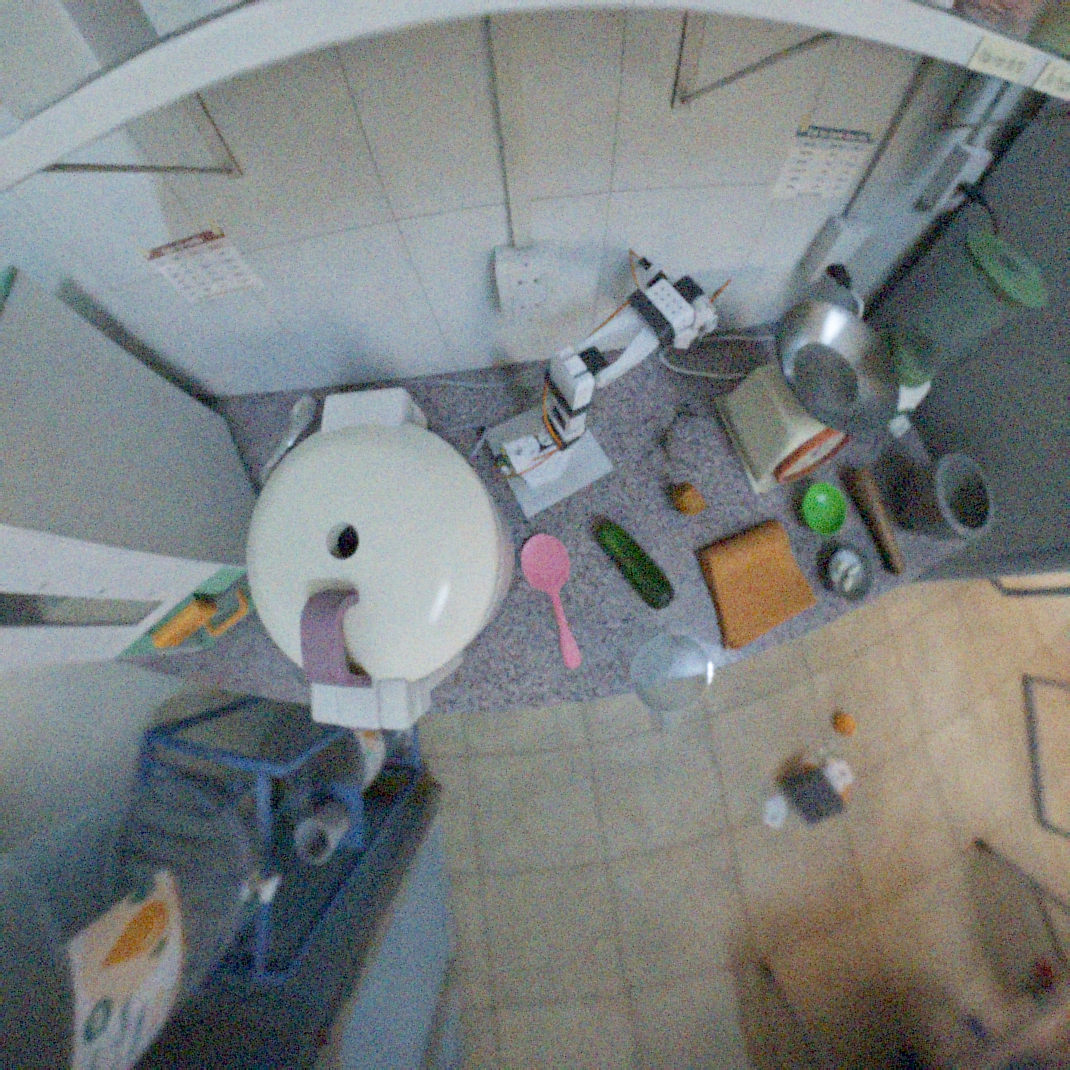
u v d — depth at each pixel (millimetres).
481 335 622
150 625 280
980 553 394
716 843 542
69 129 82
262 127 296
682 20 269
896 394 376
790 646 887
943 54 96
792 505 503
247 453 611
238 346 561
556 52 290
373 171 361
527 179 383
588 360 404
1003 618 715
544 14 262
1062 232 278
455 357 667
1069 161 251
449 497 322
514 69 288
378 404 395
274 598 257
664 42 286
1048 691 515
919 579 518
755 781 639
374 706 218
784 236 513
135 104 85
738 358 676
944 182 404
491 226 444
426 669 243
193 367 594
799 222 490
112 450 290
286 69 260
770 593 418
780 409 458
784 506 504
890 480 492
